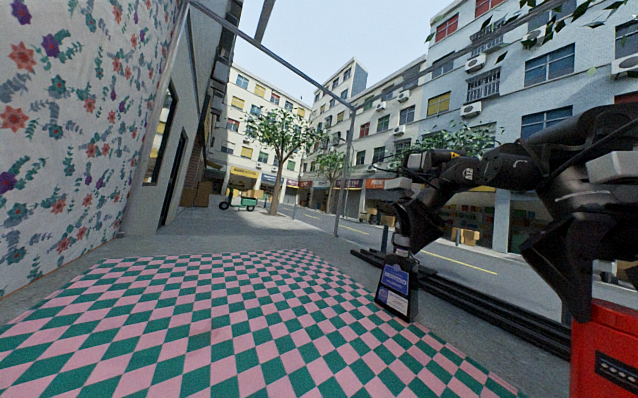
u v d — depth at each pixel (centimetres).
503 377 23.9
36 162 24.5
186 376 18.0
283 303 32.7
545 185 21.7
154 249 48.1
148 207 196.0
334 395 18.4
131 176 53.3
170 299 29.1
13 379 15.6
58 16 23.1
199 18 228.6
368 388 19.6
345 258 66.8
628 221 15.4
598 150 19.8
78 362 17.7
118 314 24.4
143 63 45.9
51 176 27.2
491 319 37.1
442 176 33.9
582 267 16.2
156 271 37.0
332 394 18.4
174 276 36.2
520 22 53.6
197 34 237.2
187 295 30.8
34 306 23.6
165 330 23.0
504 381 23.2
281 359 21.5
